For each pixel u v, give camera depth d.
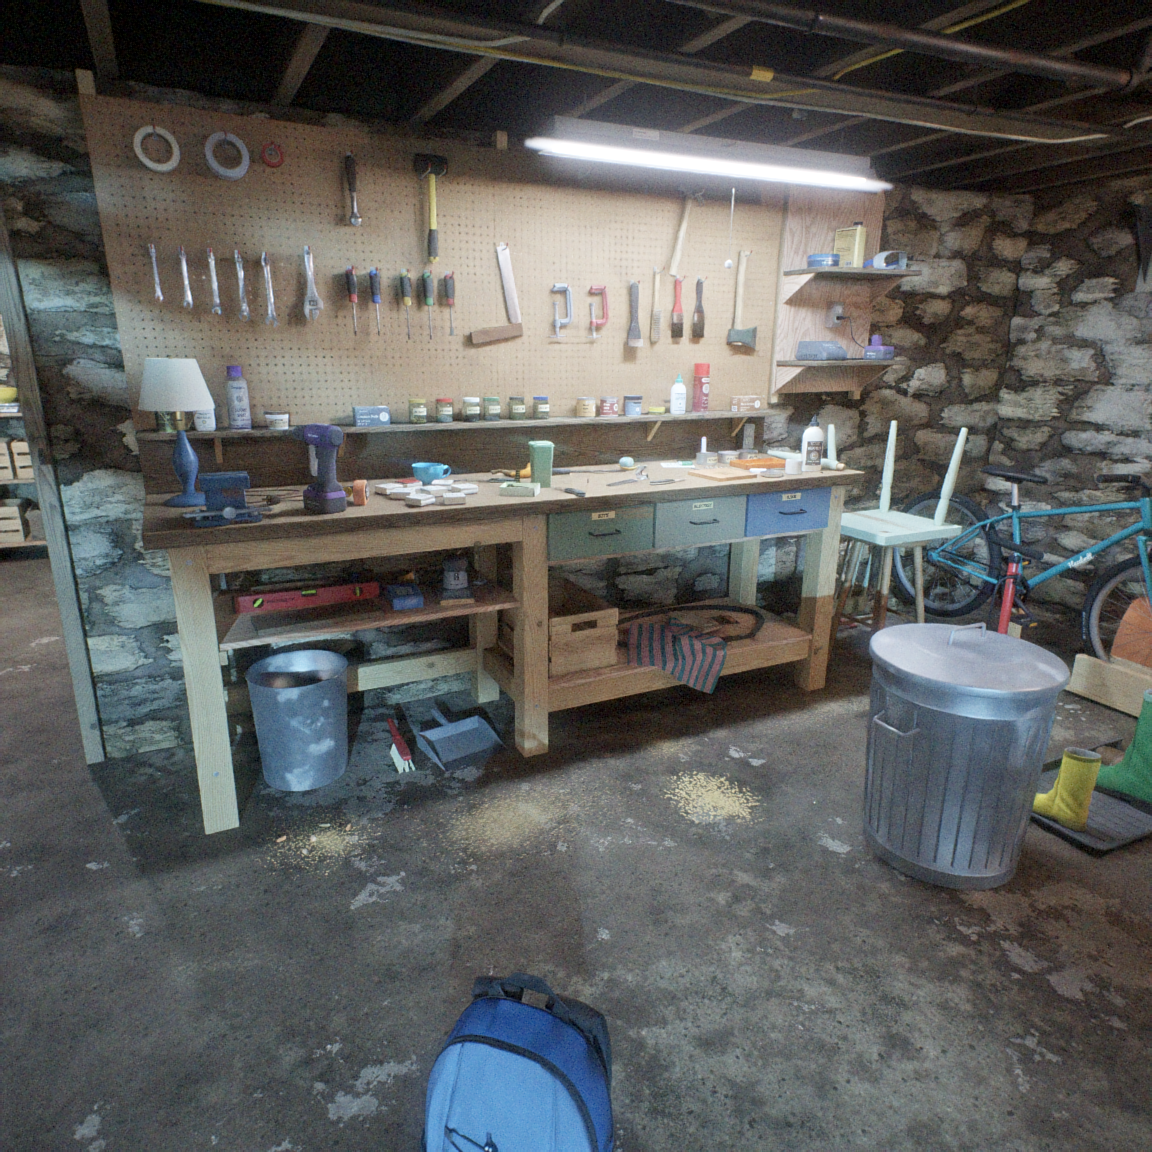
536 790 2.521
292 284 2.536
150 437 2.380
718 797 2.485
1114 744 2.819
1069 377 3.884
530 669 2.638
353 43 2.605
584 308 3.052
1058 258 3.892
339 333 2.633
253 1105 1.501
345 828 2.324
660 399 3.239
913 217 3.676
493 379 2.904
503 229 2.785
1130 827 2.369
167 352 2.433
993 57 1.830
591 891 2.063
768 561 3.803
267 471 2.644
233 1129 1.458
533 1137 1.083
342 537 2.250
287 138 2.433
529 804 2.445
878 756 2.165
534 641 2.617
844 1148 1.430
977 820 2.020
